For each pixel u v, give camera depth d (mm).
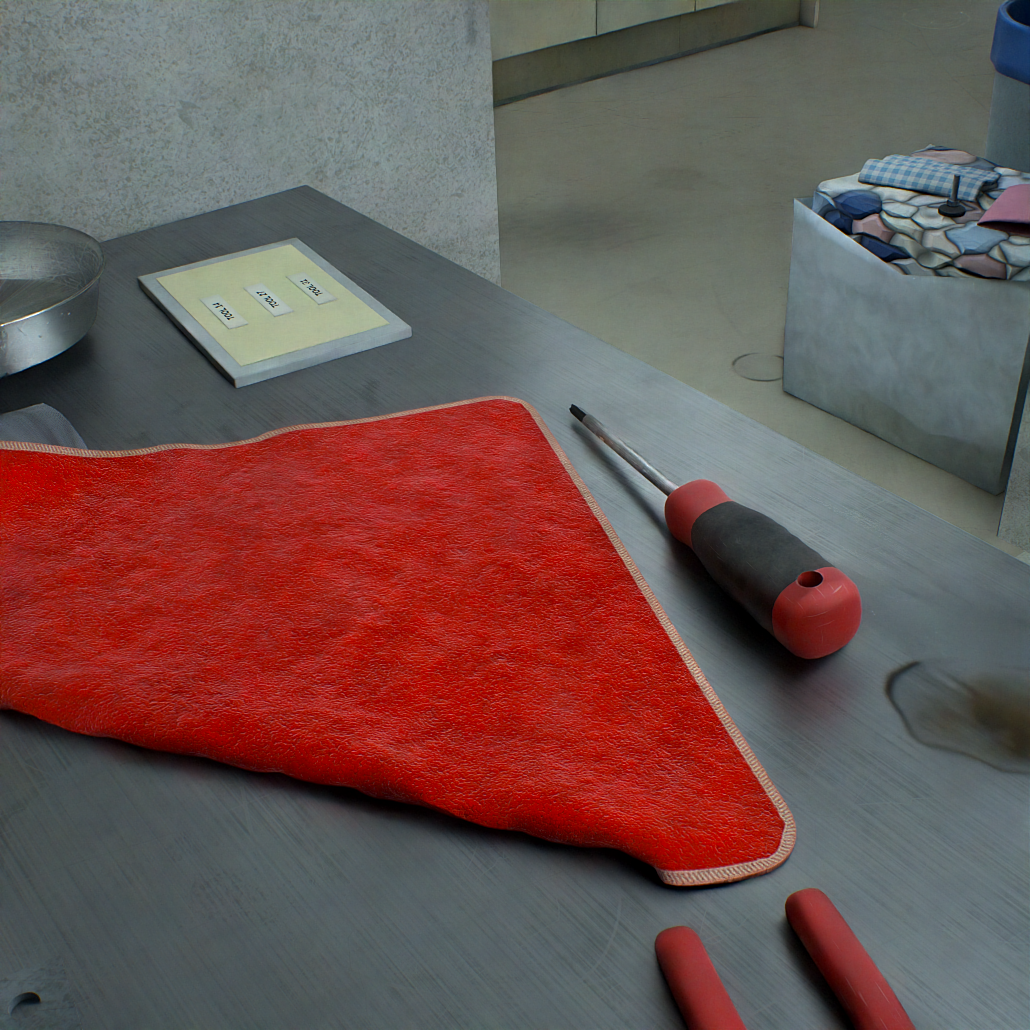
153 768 455
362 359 696
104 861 421
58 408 663
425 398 660
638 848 407
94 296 698
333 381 677
